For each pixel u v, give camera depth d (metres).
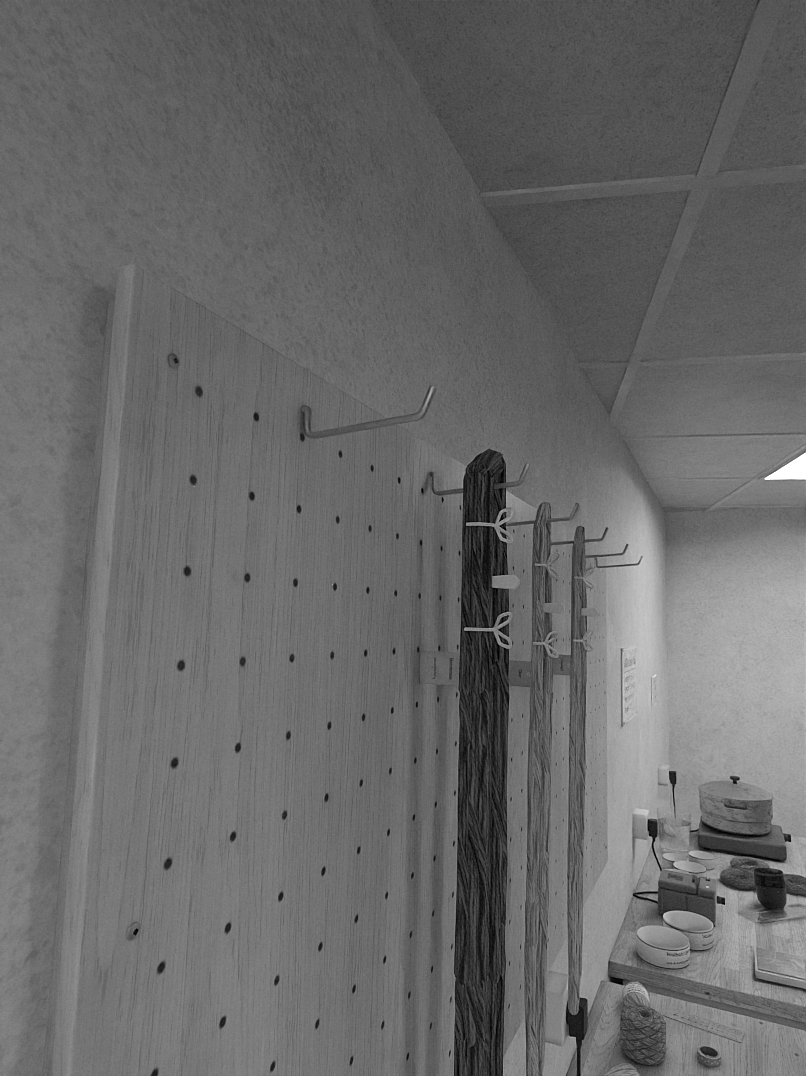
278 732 0.431
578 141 0.812
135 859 0.326
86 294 0.344
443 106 0.762
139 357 0.336
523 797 0.923
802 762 3.047
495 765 0.623
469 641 0.586
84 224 0.344
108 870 0.312
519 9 0.639
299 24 0.526
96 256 0.350
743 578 3.235
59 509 0.327
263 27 0.484
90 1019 0.302
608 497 1.824
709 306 1.219
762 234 0.992
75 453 0.336
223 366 0.392
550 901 1.041
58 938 0.317
